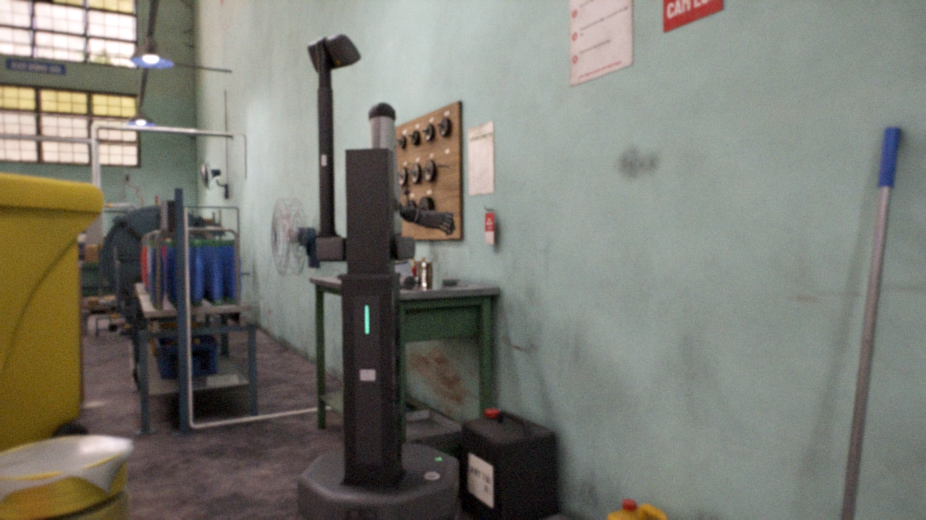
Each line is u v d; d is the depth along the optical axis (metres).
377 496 1.864
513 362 2.492
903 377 1.244
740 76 1.553
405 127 3.327
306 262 5.259
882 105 1.266
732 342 1.592
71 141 7.188
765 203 1.501
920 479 1.222
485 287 2.560
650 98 1.818
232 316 3.883
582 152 2.090
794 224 1.438
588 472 2.103
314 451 3.008
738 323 1.575
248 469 2.780
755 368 1.536
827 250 1.372
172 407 3.830
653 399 1.835
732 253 1.586
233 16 8.223
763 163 1.504
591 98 2.044
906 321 1.237
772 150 1.482
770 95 1.483
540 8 2.278
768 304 1.501
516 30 2.418
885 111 1.262
